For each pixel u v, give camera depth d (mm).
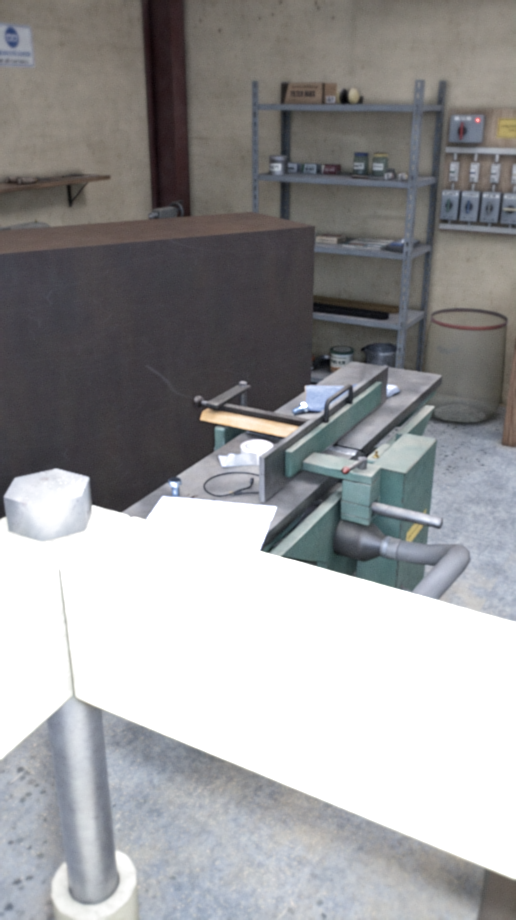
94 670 611
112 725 2468
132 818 2150
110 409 2912
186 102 5307
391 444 2361
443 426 4699
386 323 4770
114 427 2945
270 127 5106
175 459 3125
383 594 554
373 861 2031
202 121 5313
